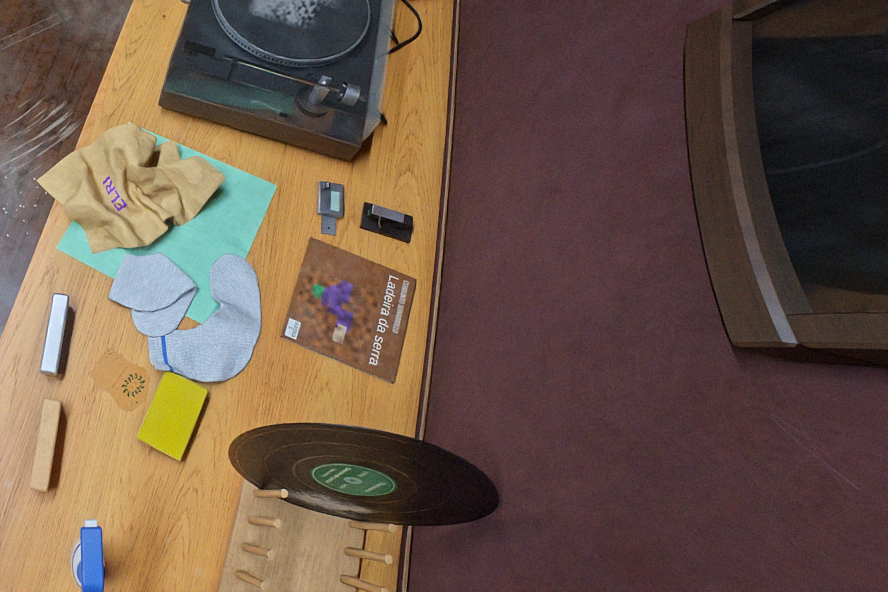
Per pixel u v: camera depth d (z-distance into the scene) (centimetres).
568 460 61.5
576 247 68.8
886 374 48.6
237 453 76.8
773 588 50.1
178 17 122.5
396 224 102.6
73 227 102.7
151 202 101.3
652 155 64.1
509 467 68.3
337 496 77.8
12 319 95.9
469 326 85.5
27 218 196.8
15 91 217.4
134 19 122.0
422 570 77.7
